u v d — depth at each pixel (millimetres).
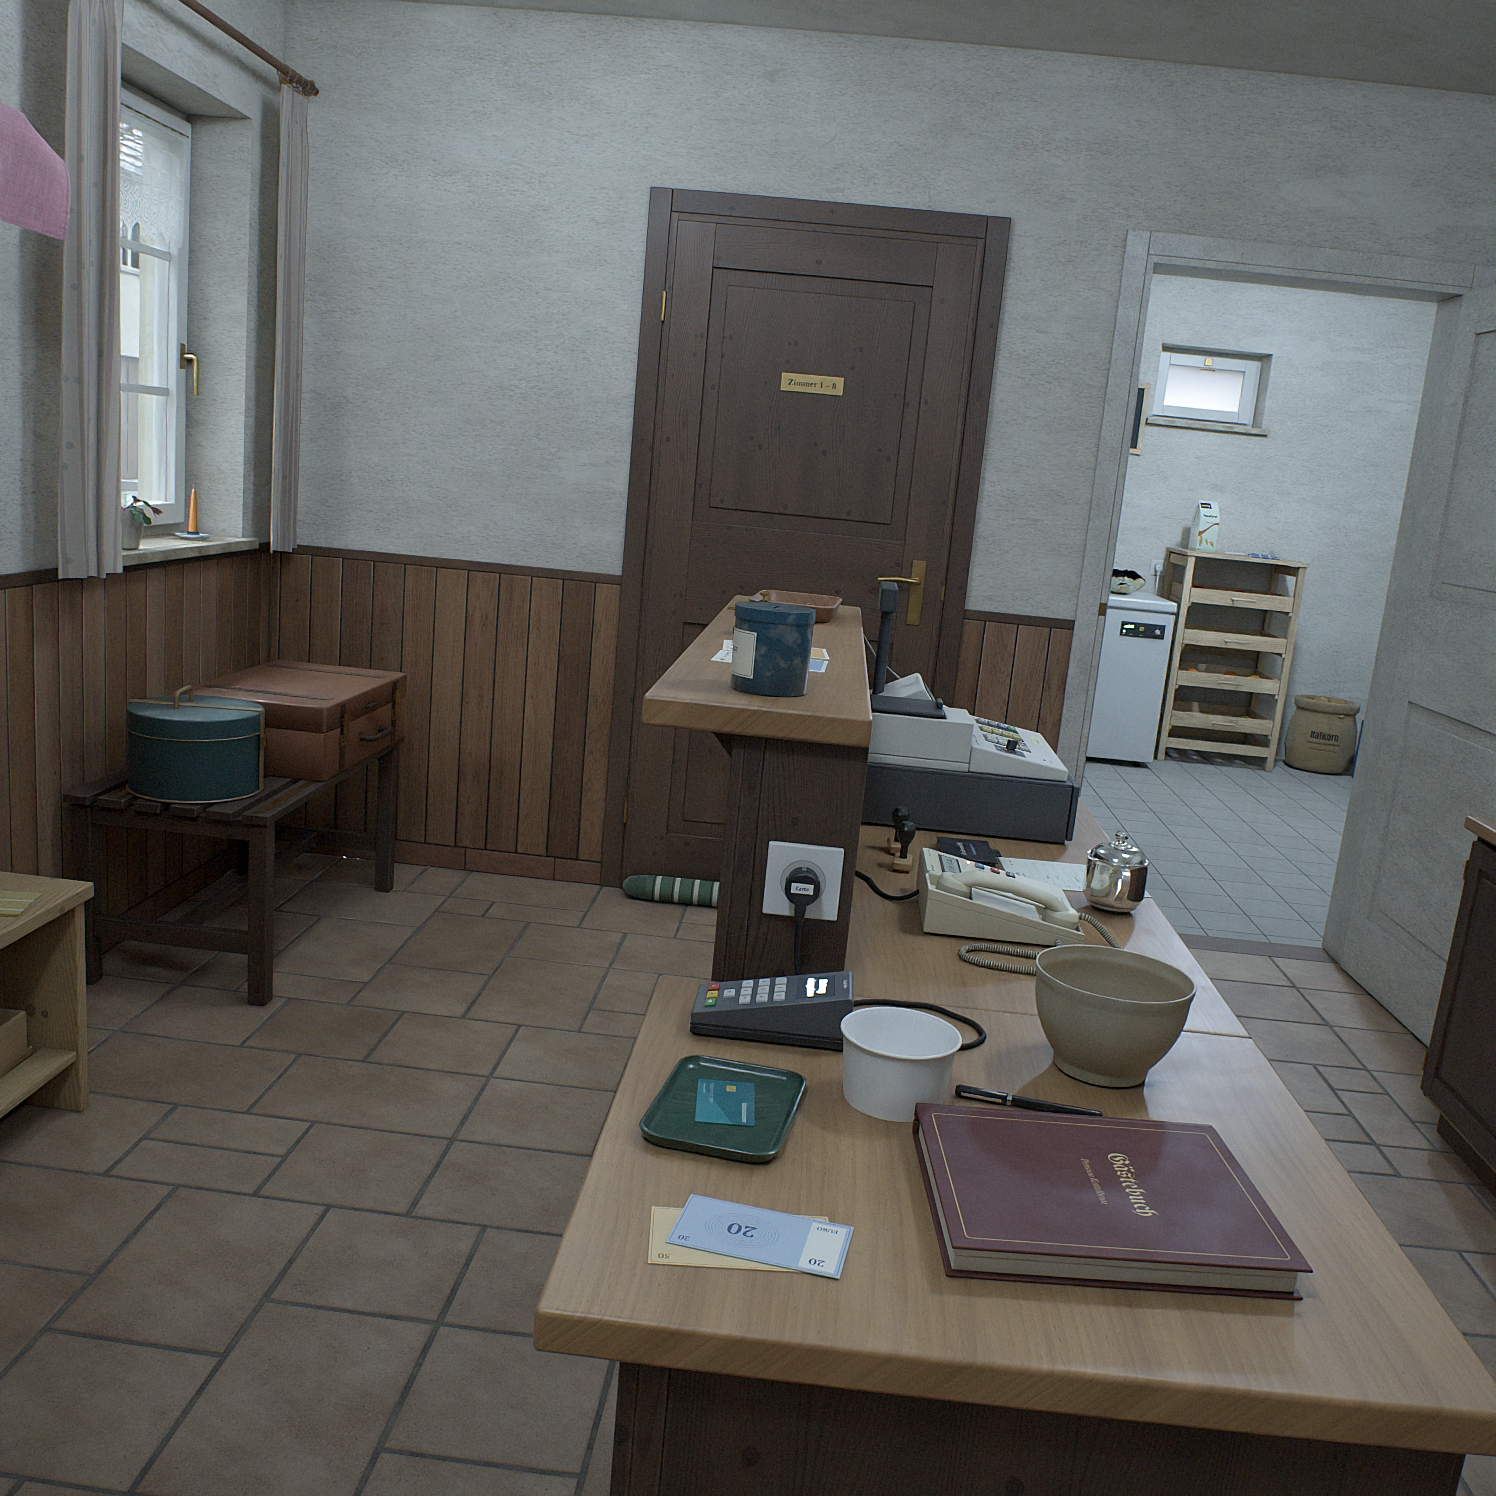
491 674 4109
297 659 4137
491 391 3944
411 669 4121
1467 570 3538
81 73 2663
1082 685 3993
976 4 3360
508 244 3856
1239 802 6308
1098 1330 943
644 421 3918
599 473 3972
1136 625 6737
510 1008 3238
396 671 4125
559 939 3726
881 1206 1082
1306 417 7187
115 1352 1905
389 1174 2455
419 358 3937
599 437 3951
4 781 2827
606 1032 3155
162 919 3582
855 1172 1132
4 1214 2204
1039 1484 930
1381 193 3682
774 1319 923
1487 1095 2708
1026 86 3685
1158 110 3676
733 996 1394
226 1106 2638
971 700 4033
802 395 3867
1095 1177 1098
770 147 3760
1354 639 7407
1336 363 7121
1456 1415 884
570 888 4168
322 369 3961
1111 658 6781
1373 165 3668
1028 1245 989
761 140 3757
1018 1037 1445
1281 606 6947
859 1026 1301
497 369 3930
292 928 3613
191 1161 2428
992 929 1736
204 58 3337
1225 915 4519
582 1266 963
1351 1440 892
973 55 3678
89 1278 2068
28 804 2925
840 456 3895
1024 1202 1049
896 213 3759
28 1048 2522
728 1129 1177
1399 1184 2762
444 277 3886
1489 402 3495
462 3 3715
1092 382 3834
